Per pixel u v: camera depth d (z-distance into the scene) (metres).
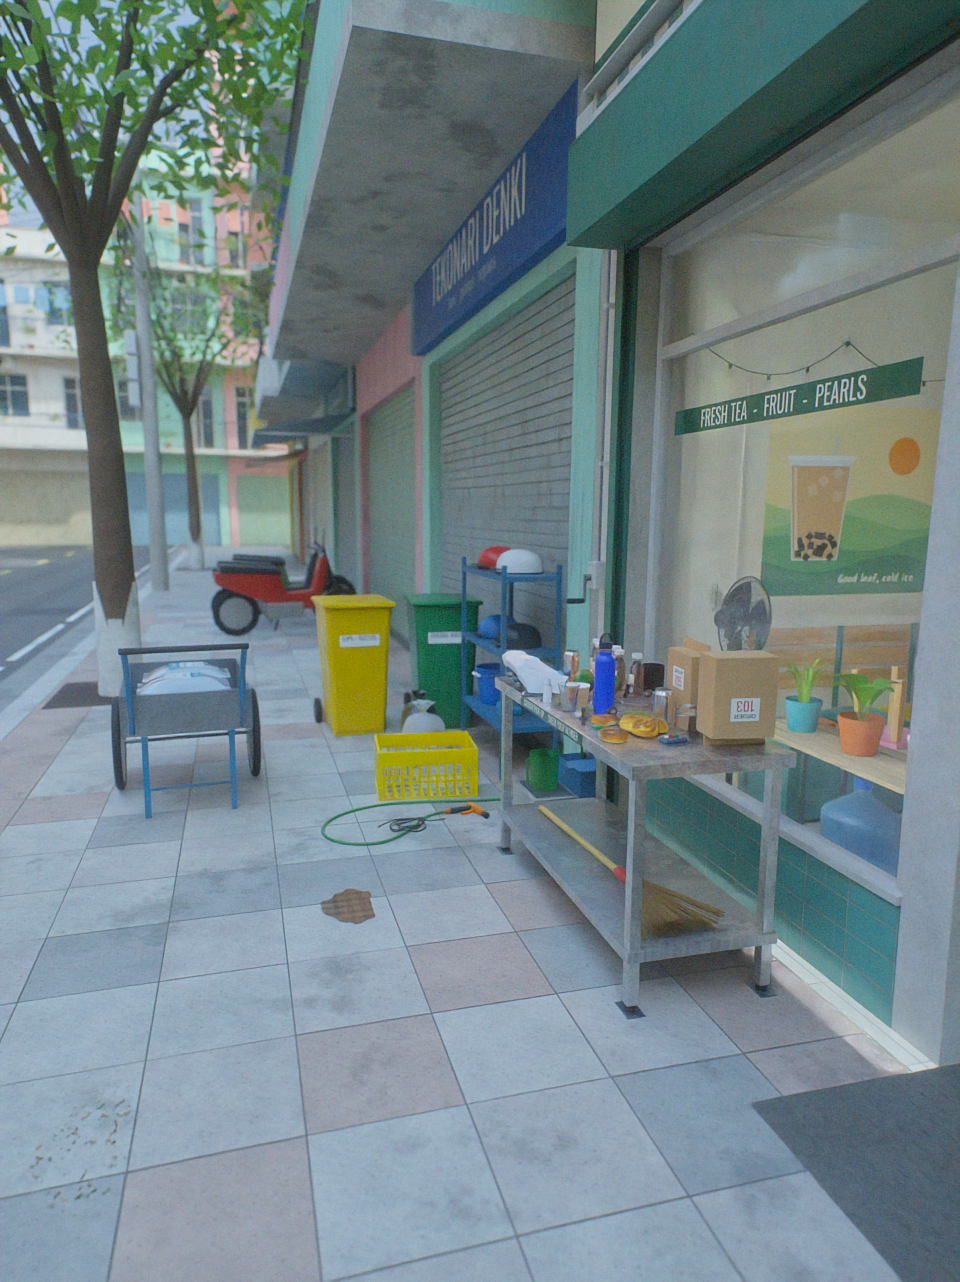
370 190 5.351
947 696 2.239
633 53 3.238
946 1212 1.857
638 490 3.795
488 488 6.244
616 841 3.335
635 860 2.466
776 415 2.956
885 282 2.459
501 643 4.562
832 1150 2.021
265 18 5.069
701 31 2.574
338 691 5.506
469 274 5.815
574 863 3.125
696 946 2.559
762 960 2.646
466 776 4.747
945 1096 2.211
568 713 2.993
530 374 5.281
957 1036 2.334
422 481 7.940
